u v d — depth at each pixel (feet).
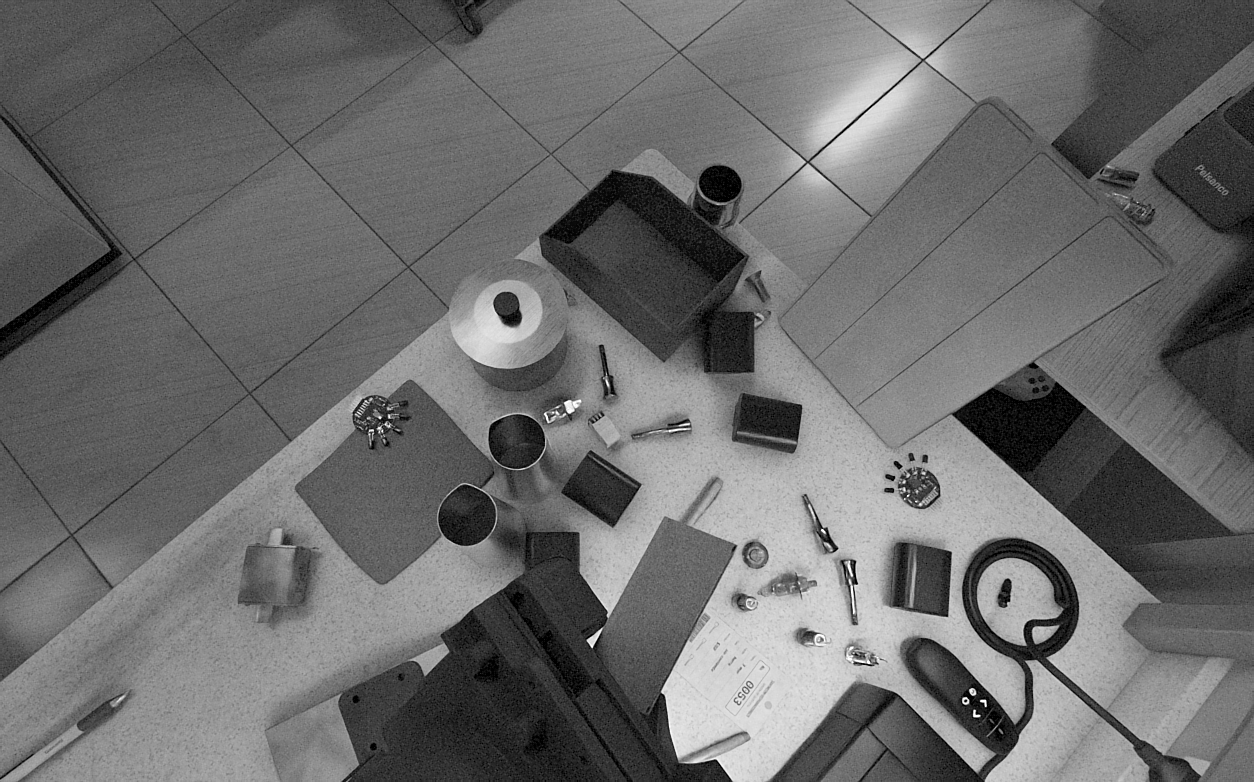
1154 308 2.002
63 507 4.562
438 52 5.579
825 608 1.951
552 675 0.498
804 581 1.918
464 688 0.531
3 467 4.623
